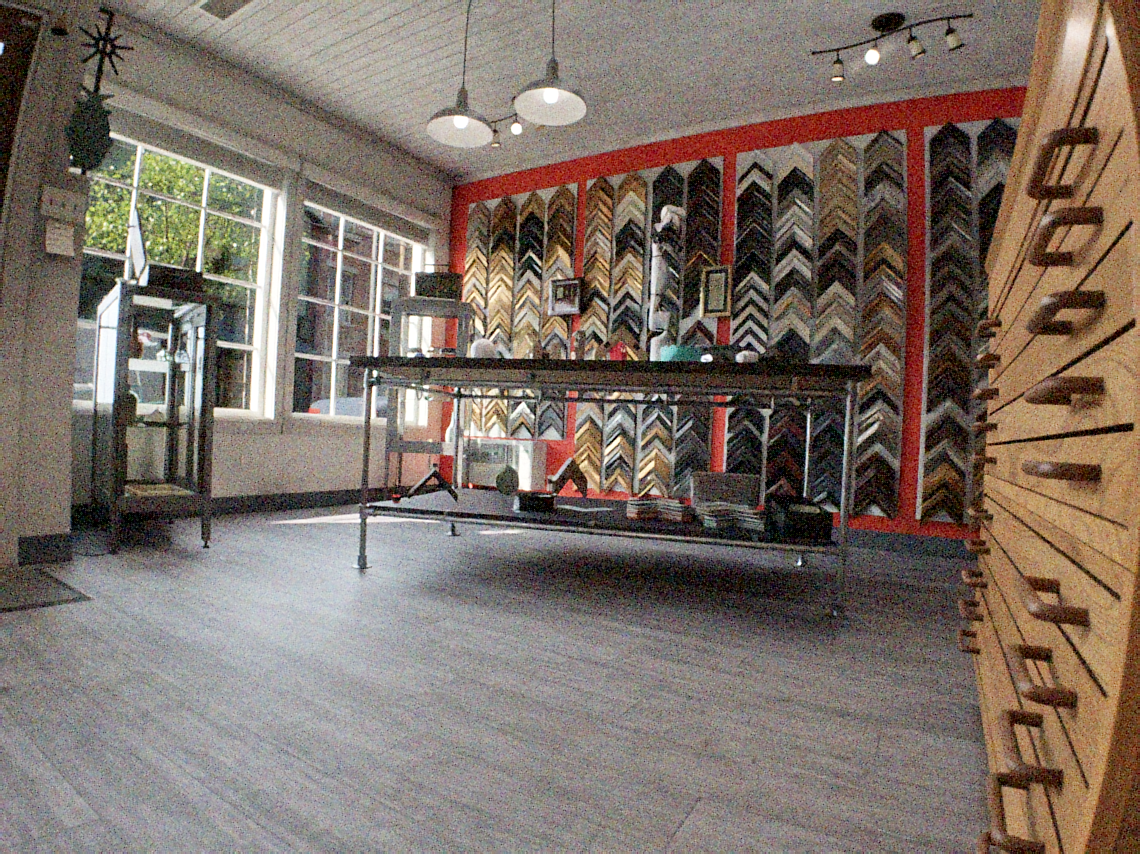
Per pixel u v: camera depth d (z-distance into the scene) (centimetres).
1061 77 50.6
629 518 245.1
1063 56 48.5
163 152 324.0
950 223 328.7
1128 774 32.4
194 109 329.9
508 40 326.9
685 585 247.3
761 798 97.9
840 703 136.7
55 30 195.3
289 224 391.8
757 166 386.9
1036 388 48.2
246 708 119.6
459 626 182.2
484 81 370.2
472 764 105.7
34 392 210.9
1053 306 45.0
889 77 333.6
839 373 202.5
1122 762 32.7
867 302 353.2
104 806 81.3
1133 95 32.4
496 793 97.0
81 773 88.5
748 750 114.4
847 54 316.9
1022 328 86.2
